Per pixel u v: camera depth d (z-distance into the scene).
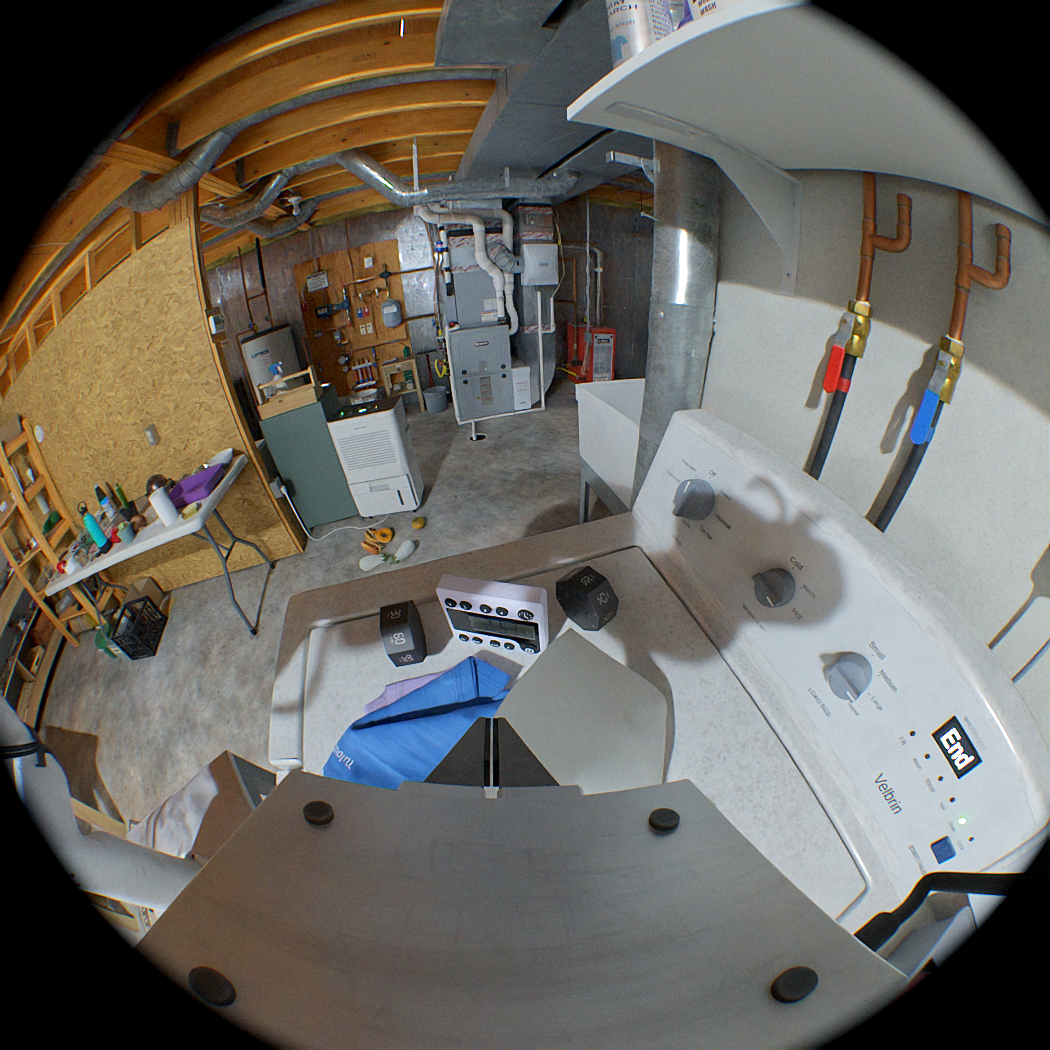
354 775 0.225
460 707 0.299
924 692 0.148
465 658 0.356
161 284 0.634
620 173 1.461
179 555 1.432
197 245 0.645
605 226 3.076
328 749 0.262
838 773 0.202
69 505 0.773
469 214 2.038
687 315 0.425
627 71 0.097
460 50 0.282
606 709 0.217
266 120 0.421
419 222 2.523
